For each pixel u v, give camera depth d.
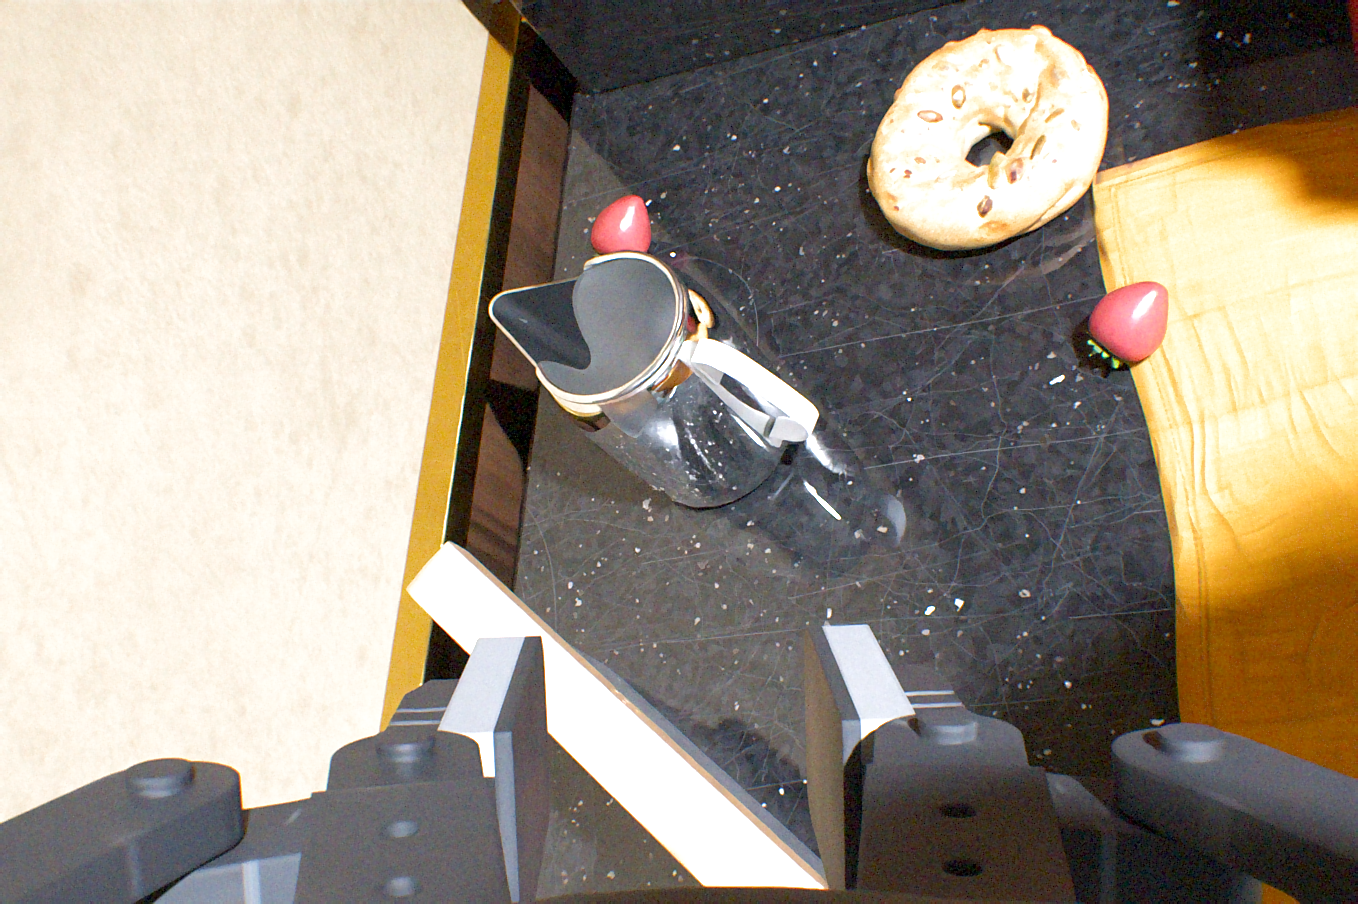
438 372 0.628
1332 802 0.112
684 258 0.622
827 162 0.610
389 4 0.635
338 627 0.556
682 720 0.538
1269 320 0.502
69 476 0.456
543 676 0.171
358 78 0.609
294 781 0.525
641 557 0.573
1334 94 0.526
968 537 0.518
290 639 0.533
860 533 0.537
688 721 0.536
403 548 0.597
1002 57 0.558
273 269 0.549
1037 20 0.594
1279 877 0.108
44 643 0.440
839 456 0.553
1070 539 0.502
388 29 0.632
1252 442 0.488
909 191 0.555
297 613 0.537
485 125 0.676
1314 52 0.536
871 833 0.096
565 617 0.577
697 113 0.652
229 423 0.519
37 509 0.444
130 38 0.501
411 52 0.645
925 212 0.549
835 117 0.618
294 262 0.560
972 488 0.525
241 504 0.519
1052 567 0.501
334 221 0.584
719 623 0.547
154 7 0.512
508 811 0.137
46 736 0.437
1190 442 0.497
